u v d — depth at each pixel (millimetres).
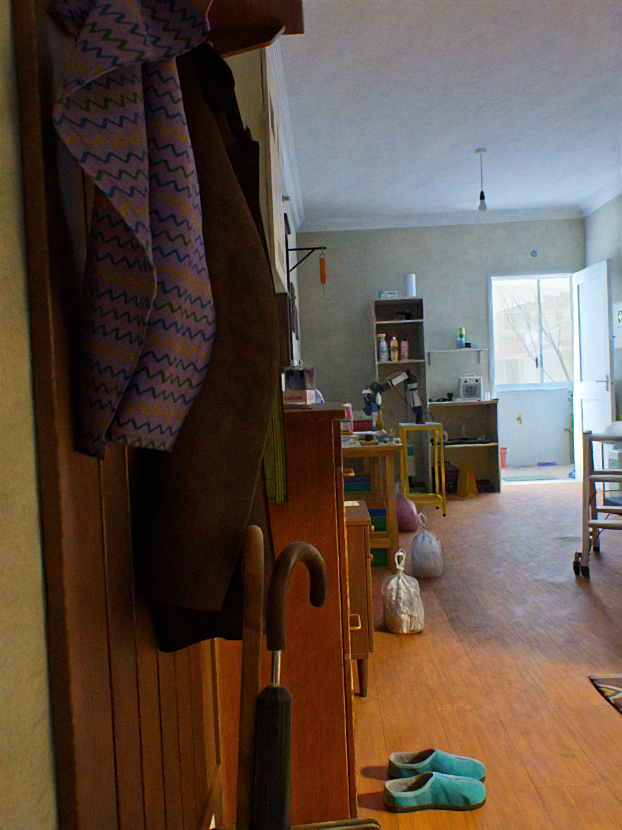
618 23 3564
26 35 688
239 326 1050
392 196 6634
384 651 2988
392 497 4144
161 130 767
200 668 1407
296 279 7217
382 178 6045
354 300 7518
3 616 620
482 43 3711
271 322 1092
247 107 1762
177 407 780
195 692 1350
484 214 7383
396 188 6371
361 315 7521
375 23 3458
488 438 7305
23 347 684
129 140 716
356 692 2599
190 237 780
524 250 7455
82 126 700
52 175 716
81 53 686
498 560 4418
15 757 631
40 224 694
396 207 7051
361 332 7527
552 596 3640
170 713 1149
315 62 3842
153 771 1033
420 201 6861
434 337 7509
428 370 7521
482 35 3625
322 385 7556
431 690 2588
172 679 1172
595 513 4428
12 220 672
